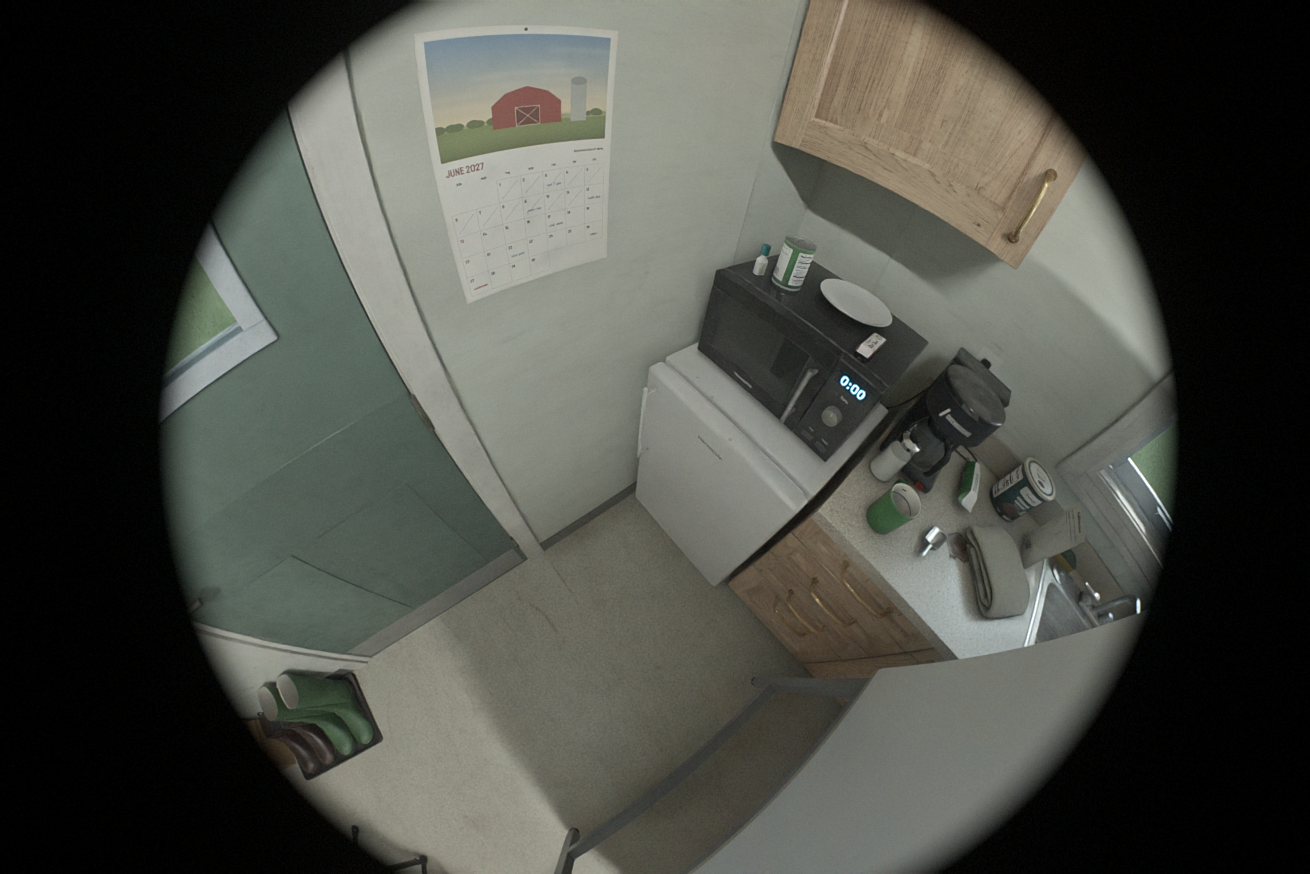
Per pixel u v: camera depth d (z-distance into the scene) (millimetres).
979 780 196
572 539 1481
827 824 301
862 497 706
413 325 452
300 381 367
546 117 361
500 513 988
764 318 739
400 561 805
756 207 789
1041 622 659
